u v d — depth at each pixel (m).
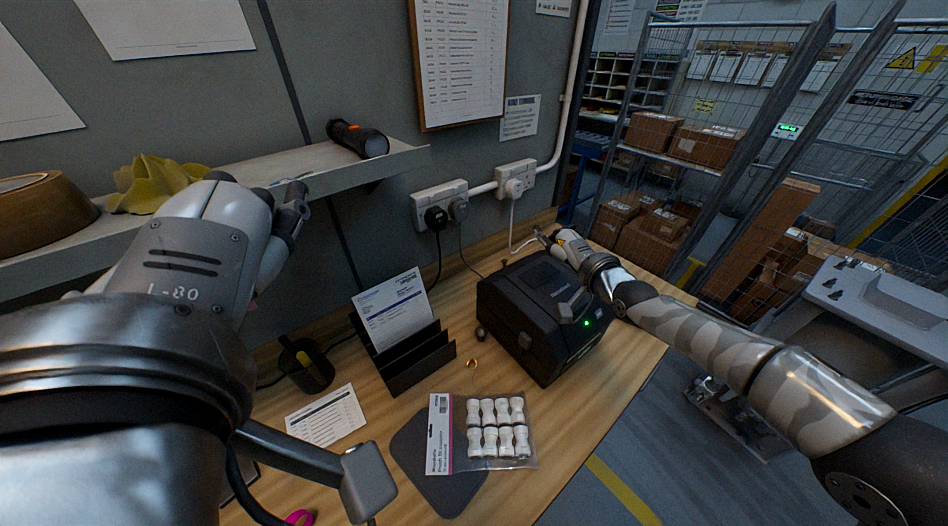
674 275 2.104
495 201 0.778
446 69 0.462
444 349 0.564
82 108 0.247
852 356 0.776
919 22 0.687
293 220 0.148
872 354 0.737
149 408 0.052
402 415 0.517
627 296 0.300
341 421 0.504
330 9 0.336
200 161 0.335
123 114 0.269
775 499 0.980
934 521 0.101
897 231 2.600
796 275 1.216
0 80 0.207
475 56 0.481
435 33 0.417
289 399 0.538
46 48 0.215
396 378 0.507
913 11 1.610
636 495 1.034
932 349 0.620
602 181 1.844
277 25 0.313
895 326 0.686
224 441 0.075
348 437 0.483
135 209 0.239
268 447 0.084
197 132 0.318
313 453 0.092
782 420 0.156
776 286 1.300
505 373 0.585
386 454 0.462
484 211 0.771
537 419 0.506
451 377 0.580
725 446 1.149
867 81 1.895
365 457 0.101
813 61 1.259
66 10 0.212
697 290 1.600
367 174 0.308
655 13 1.247
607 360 0.599
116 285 0.071
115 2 0.227
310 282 0.541
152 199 0.249
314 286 0.552
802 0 1.984
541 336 0.476
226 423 0.073
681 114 3.062
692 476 1.070
